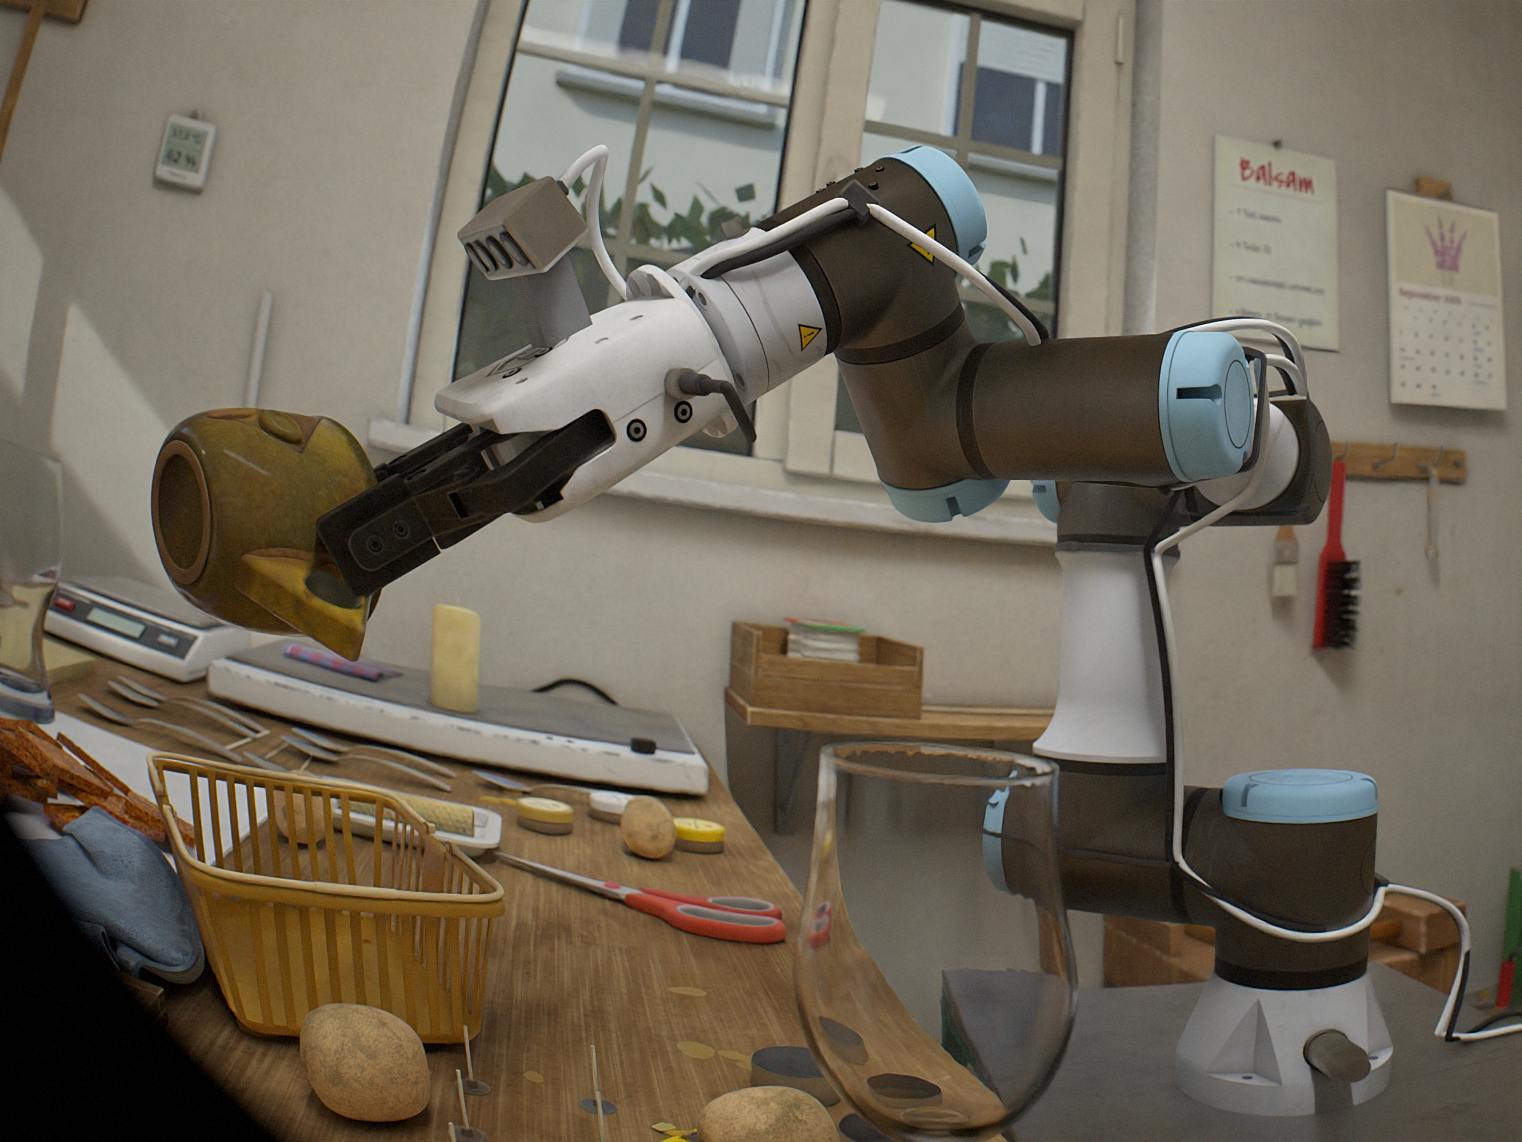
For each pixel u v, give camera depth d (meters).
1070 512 0.697
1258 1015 0.523
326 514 0.327
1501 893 1.636
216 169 1.170
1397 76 2.063
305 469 0.333
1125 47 1.948
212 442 0.306
